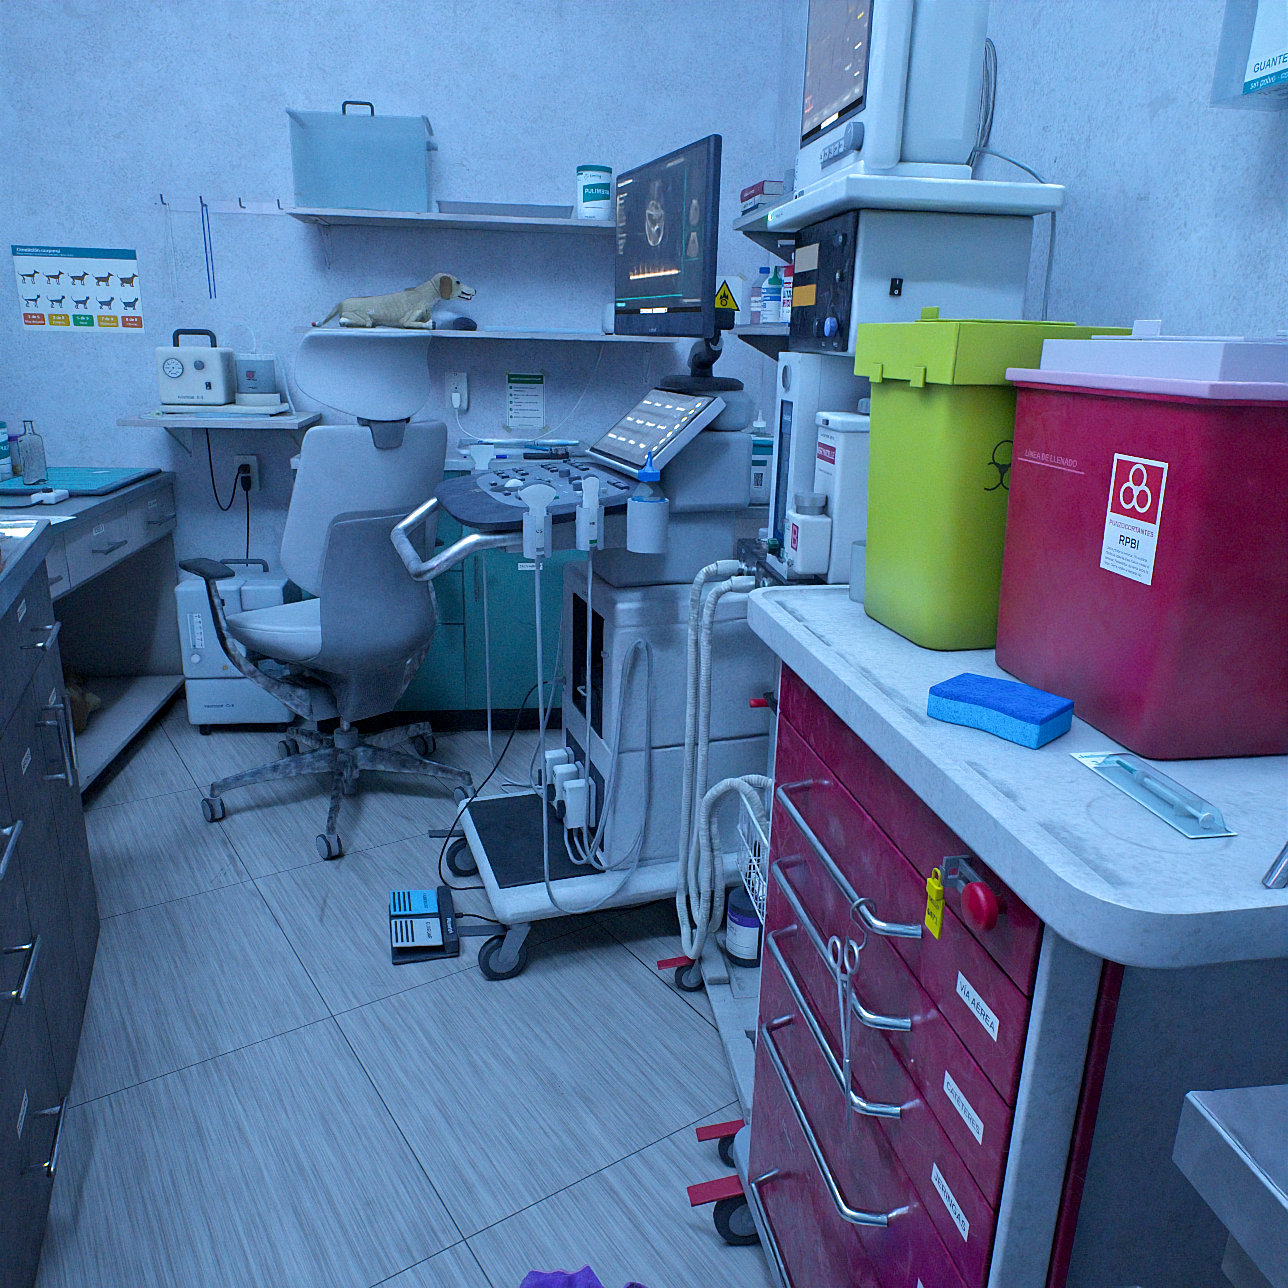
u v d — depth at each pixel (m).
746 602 2.038
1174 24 1.324
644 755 2.058
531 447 3.065
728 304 3.426
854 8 1.264
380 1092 1.753
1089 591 0.840
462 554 1.782
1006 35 1.769
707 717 1.818
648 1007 1.994
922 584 1.039
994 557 1.023
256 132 3.092
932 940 0.809
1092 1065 0.681
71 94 2.999
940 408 0.976
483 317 3.334
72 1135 1.642
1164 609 0.751
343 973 2.073
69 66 2.978
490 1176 1.585
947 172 1.263
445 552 1.781
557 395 3.438
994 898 0.687
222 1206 1.518
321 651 2.441
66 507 2.642
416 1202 1.534
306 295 3.243
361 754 2.777
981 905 0.685
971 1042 0.750
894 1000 0.885
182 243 3.152
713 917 1.888
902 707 0.885
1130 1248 0.763
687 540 2.076
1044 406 0.892
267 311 3.241
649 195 1.983
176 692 3.550
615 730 1.990
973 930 0.698
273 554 3.464
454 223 3.068
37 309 3.150
